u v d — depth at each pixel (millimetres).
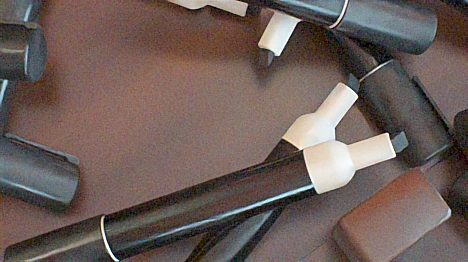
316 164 397
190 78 441
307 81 441
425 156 421
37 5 432
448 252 432
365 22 410
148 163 436
